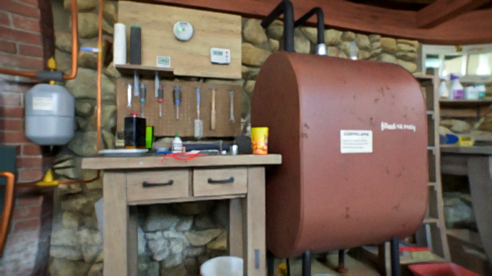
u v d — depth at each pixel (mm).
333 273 1726
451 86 2184
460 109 2310
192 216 1732
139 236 1613
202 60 1663
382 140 1194
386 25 2140
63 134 1264
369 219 1182
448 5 2037
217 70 1689
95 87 1535
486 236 1724
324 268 1799
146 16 1574
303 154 1074
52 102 1229
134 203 1037
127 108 1544
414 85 1298
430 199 1841
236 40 1731
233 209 1484
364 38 2089
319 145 1100
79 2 1523
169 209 1662
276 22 1878
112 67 1560
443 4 2066
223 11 1777
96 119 1547
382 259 1688
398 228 1273
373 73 1263
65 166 1485
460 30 2344
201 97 1668
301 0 1920
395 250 1334
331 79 1157
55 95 1238
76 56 1338
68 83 1490
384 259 1672
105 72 1606
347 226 1157
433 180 1820
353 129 1150
